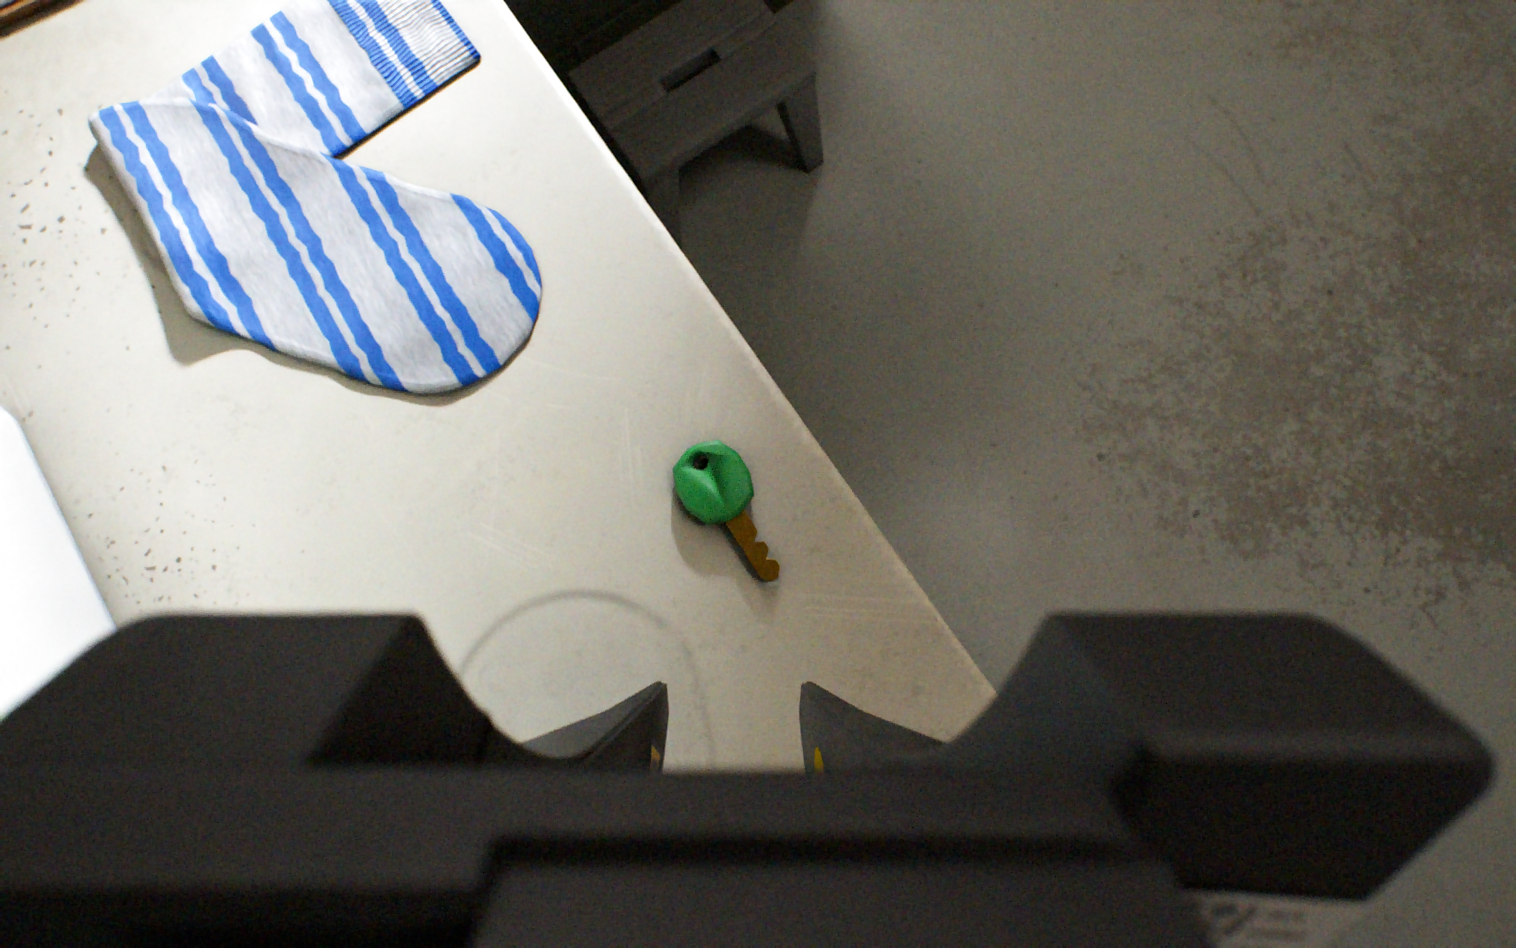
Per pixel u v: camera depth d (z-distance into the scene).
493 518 0.216
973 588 1.063
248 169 0.245
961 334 1.147
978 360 1.135
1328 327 1.095
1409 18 1.190
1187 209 1.156
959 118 1.227
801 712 0.141
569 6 1.036
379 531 0.219
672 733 0.198
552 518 0.215
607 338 0.225
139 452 0.232
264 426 0.230
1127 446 1.086
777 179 1.235
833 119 1.250
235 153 0.247
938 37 1.265
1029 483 1.088
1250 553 1.038
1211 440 1.076
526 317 0.227
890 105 1.245
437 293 0.232
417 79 0.250
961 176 1.204
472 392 0.226
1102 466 1.083
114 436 0.234
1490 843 0.936
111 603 0.222
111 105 0.263
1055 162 1.194
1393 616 1.003
